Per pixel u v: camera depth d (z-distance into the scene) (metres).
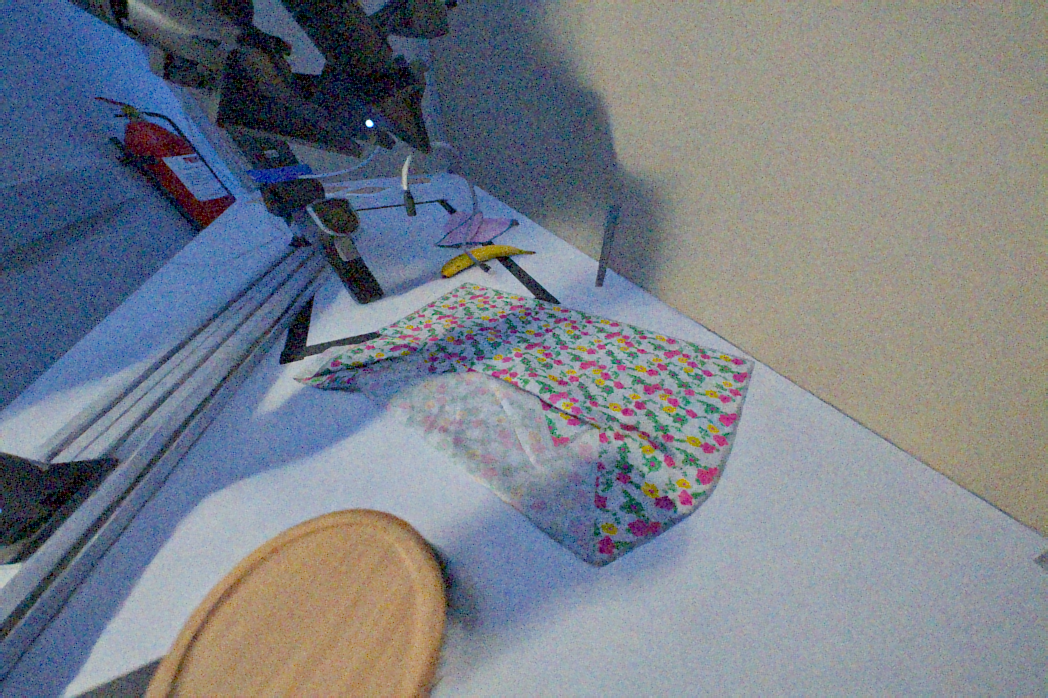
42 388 0.341
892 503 0.221
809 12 0.213
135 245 0.941
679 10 0.287
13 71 0.783
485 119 0.790
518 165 0.712
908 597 0.181
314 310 0.453
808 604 0.180
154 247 1.010
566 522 0.211
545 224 0.696
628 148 0.401
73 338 0.688
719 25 0.263
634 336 0.381
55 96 0.870
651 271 0.444
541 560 0.200
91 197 0.838
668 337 0.377
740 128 0.277
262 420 0.297
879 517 0.214
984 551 0.197
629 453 0.257
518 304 0.447
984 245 0.183
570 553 0.203
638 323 0.404
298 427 0.289
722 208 0.317
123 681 0.099
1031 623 0.170
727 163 0.297
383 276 0.536
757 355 0.341
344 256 0.395
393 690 0.093
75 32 1.031
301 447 0.272
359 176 1.204
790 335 0.302
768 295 0.307
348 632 0.104
